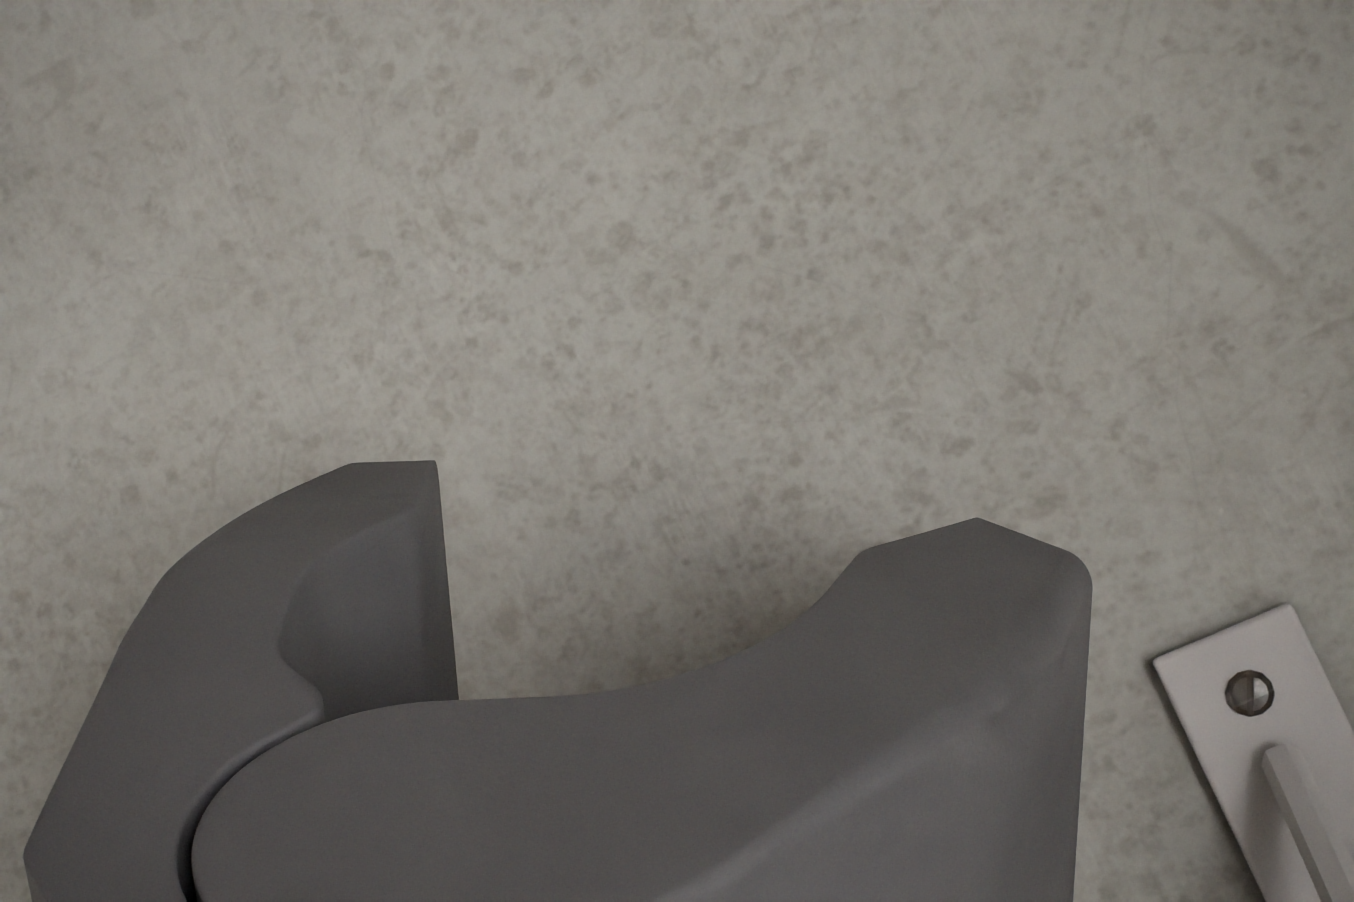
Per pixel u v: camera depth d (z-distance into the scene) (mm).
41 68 365
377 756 208
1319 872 292
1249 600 319
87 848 196
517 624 345
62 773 207
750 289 337
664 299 340
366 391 352
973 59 329
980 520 269
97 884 191
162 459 360
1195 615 321
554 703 216
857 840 204
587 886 189
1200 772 321
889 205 332
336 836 197
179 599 238
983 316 328
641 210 341
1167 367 322
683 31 339
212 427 358
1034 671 229
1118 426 323
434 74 349
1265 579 318
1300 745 313
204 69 358
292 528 258
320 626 249
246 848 195
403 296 350
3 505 367
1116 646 324
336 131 353
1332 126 316
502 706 215
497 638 346
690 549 339
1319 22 317
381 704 267
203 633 230
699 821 197
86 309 363
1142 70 323
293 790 203
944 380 330
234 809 201
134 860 194
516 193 346
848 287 333
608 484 342
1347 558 316
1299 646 314
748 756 206
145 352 361
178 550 359
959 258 329
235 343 357
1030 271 327
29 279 366
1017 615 238
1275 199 318
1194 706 317
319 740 211
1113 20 324
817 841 199
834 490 334
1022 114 327
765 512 336
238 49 357
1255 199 319
